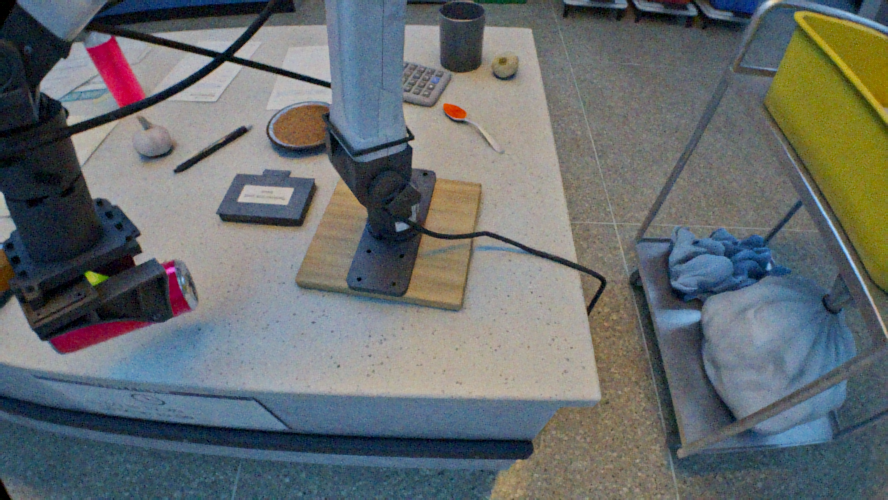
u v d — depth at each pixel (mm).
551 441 1100
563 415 1140
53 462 1007
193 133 671
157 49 839
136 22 2478
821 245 1499
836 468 1033
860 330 1287
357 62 326
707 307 1006
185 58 810
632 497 1018
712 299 1009
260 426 634
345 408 545
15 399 676
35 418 686
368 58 329
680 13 2385
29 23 176
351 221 545
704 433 948
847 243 560
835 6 3014
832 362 763
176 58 814
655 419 1133
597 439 1103
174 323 473
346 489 1024
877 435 1076
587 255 1453
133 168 624
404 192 432
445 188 582
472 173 623
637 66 2177
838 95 560
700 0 2486
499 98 732
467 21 696
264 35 861
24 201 242
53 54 197
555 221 571
